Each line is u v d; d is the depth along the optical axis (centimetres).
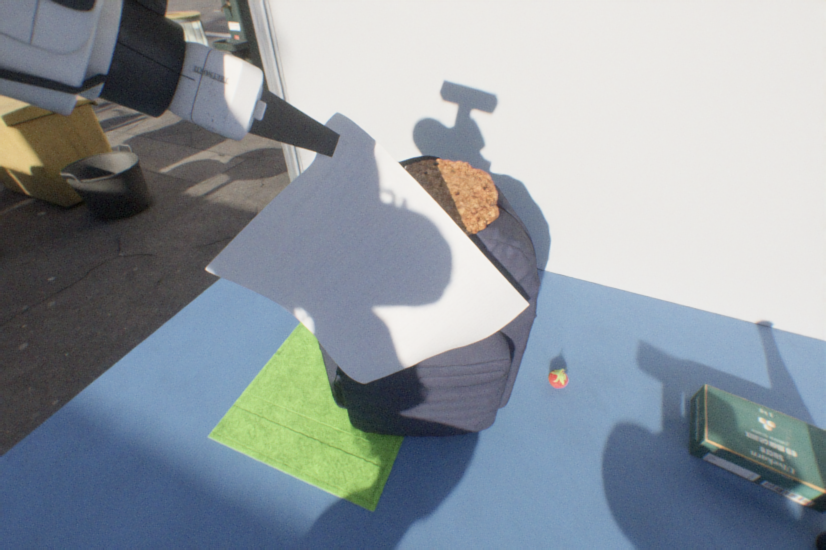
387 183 35.7
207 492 55.9
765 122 60.4
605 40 62.2
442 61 74.3
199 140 356.4
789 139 60.4
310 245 38.5
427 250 38.9
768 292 75.9
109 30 18.5
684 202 72.1
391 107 84.4
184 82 20.7
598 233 82.8
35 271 211.6
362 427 59.0
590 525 52.6
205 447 60.9
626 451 60.3
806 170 61.9
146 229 243.2
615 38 61.5
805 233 67.3
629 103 66.1
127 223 248.5
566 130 72.8
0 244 231.1
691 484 56.6
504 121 76.5
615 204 77.6
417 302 40.7
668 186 71.6
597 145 72.2
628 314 82.9
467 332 43.0
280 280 40.5
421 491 55.9
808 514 53.5
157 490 56.1
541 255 92.0
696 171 68.3
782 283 73.8
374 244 39.1
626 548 50.6
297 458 59.4
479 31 68.7
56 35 16.3
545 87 69.8
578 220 82.8
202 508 54.3
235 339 77.8
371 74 81.7
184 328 80.1
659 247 79.3
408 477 57.4
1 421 144.3
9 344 172.5
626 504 54.6
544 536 51.6
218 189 283.5
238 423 63.8
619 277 87.2
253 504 54.7
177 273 210.0
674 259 79.5
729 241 73.1
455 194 43.4
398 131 87.3
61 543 51.1
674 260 79.7
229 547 50.7
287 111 26.6
